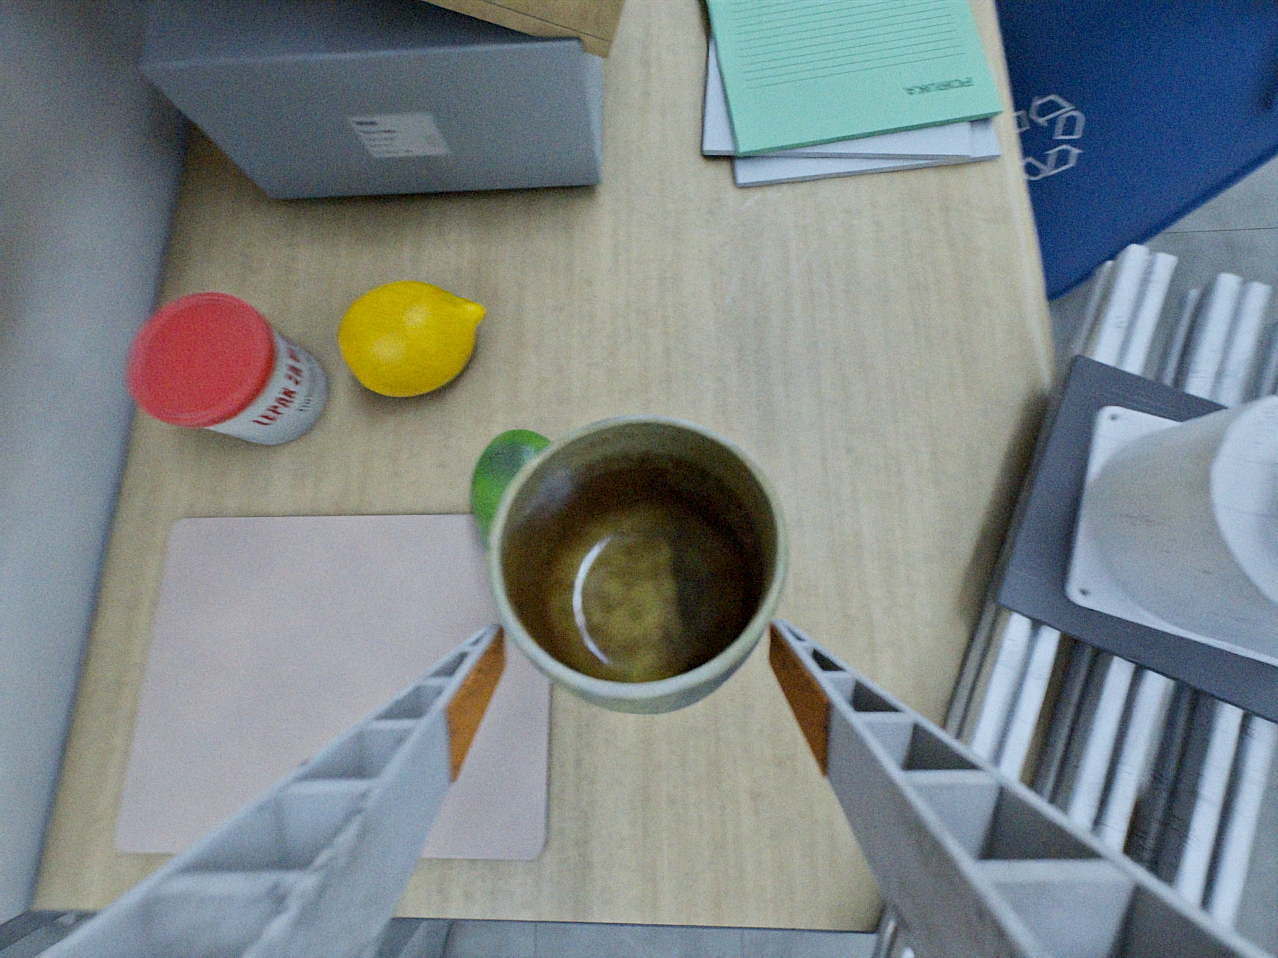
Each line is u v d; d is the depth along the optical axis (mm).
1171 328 360
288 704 341
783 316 381
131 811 333
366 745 91
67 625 353
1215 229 1311
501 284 400
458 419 379
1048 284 1175
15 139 329
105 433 378
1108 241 1021
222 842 66
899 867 73
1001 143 400
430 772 91
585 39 295
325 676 343
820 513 351
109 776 342
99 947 54
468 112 337
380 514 368
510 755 327
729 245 396
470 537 357
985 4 428
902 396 364
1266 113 734
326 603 353
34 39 341
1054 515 306
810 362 373
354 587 354
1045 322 369
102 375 377
